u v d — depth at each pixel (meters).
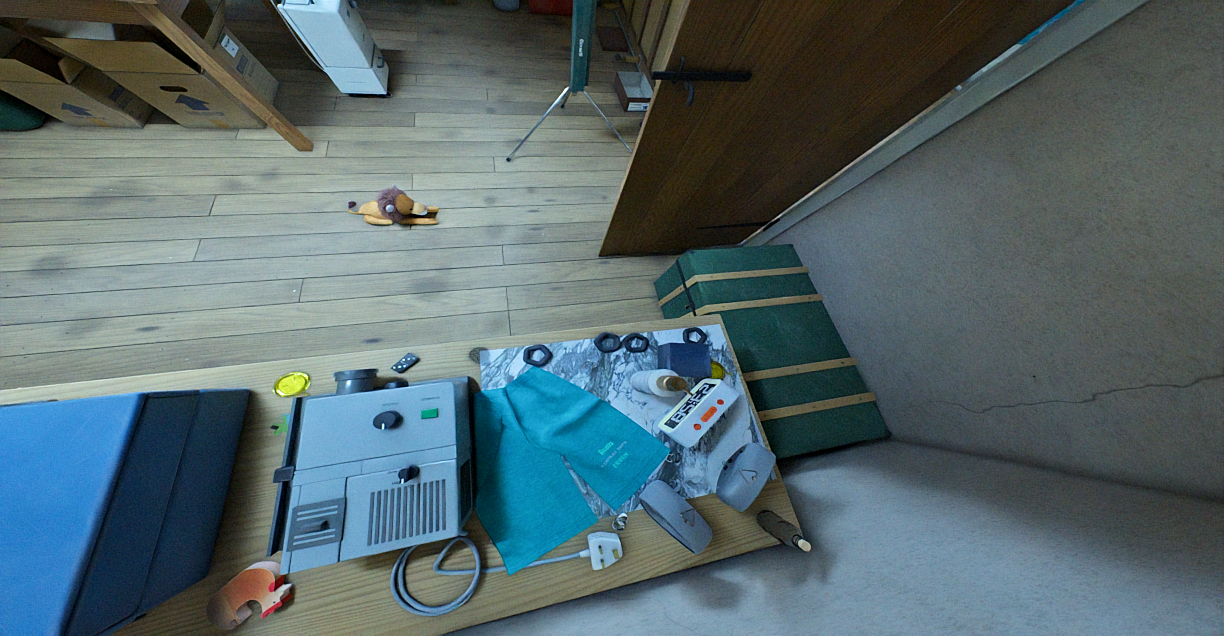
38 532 0.343
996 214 0.776
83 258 1.272
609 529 0.548
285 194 1.514
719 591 0.502
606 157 1.909
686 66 0.625
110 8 0.996
